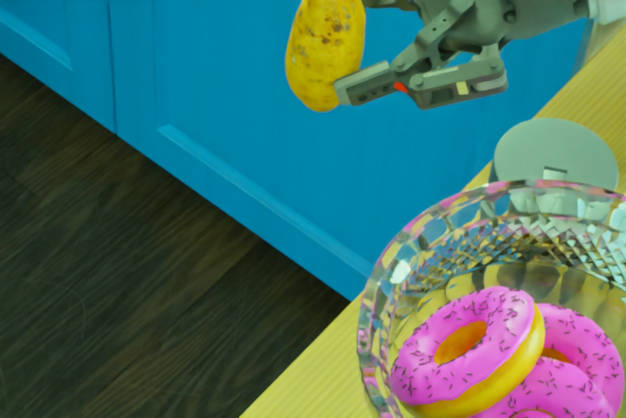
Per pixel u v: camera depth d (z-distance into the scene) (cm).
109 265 210.3
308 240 196.9
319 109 105.5
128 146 222.3
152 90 199.0
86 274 209.4
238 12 177.2
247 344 204.4
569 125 115.3
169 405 198.5
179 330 205.1
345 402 114.5
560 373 98.5
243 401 199.5
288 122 184.7
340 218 190.5
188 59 190.5
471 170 166.2
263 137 190.4
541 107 151.8
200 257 212.0
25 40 213.1
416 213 179.0
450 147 167.0
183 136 202.8
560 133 114.8
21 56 216.8
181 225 214.9
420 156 171.6
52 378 199.8
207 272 210.6
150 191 217.9
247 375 201.7
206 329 205.4
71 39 204.5
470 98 101.3
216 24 181.7
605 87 133.9
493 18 101.2
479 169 164.5
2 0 212.3
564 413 98.2
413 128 169.2
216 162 201.0
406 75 101.2
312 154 185.6
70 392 198.7
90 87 209.3
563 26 142.8
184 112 199.1
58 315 205.3
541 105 151.7
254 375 201.8
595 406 97.9
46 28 209.1
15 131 222.7
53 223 213.8
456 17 101.1
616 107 132.7
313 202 192.3
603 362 103.5
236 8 177.0
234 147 196.4
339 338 117.6
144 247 212.4
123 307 206.6
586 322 105.3
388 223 184.2
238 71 184.9
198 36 185.8
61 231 213.1
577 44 143.1
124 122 209.2
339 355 116.8
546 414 101.5
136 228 214.1
